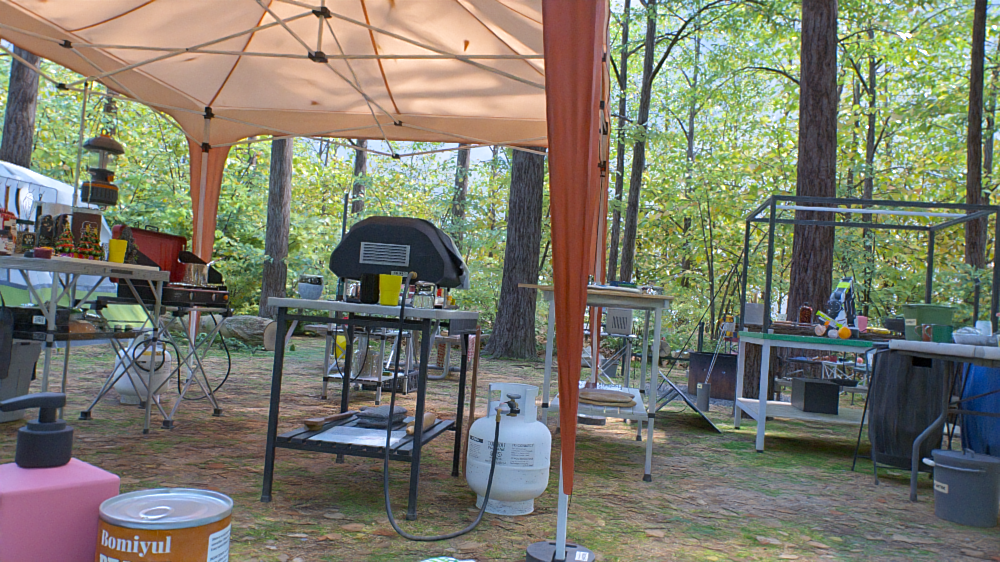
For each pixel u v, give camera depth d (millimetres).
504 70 4811
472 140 5351
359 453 2557
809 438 5221
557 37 2190
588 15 2190
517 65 4779
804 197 4461
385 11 4525
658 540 2496
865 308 14117
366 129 5470
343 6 4546
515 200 11232
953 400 5846
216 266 14544
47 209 3571
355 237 2707
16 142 13101
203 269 4193
